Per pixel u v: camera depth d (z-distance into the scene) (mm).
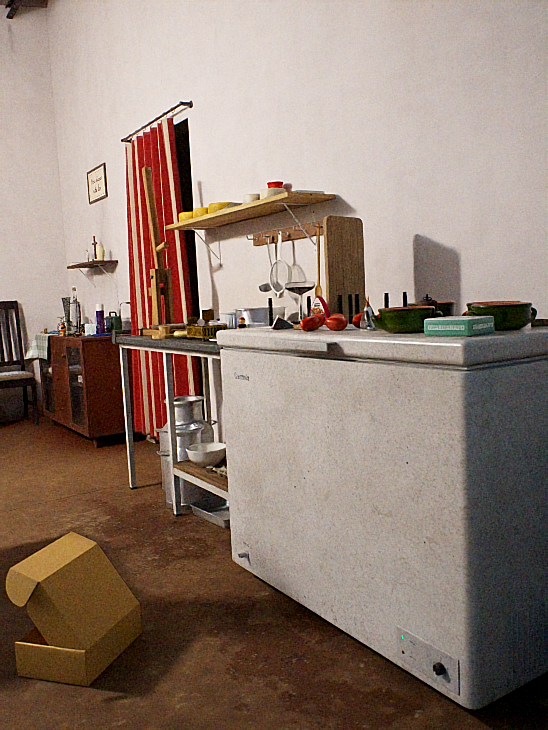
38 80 6097
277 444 2126
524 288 2101
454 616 1544
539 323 1756
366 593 1814
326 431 1896
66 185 6087
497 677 1562
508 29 2055
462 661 1536
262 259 3387
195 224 3559
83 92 5442
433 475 1556
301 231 3052
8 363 6007
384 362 1682
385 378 1663
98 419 4755
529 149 2036
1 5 5887
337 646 1959
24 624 2188
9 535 3052
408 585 1667
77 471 4162
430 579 1599
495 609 1541
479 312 1683
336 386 1836
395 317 1719
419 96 2389
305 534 2041
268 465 2187
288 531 2123
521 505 1568
